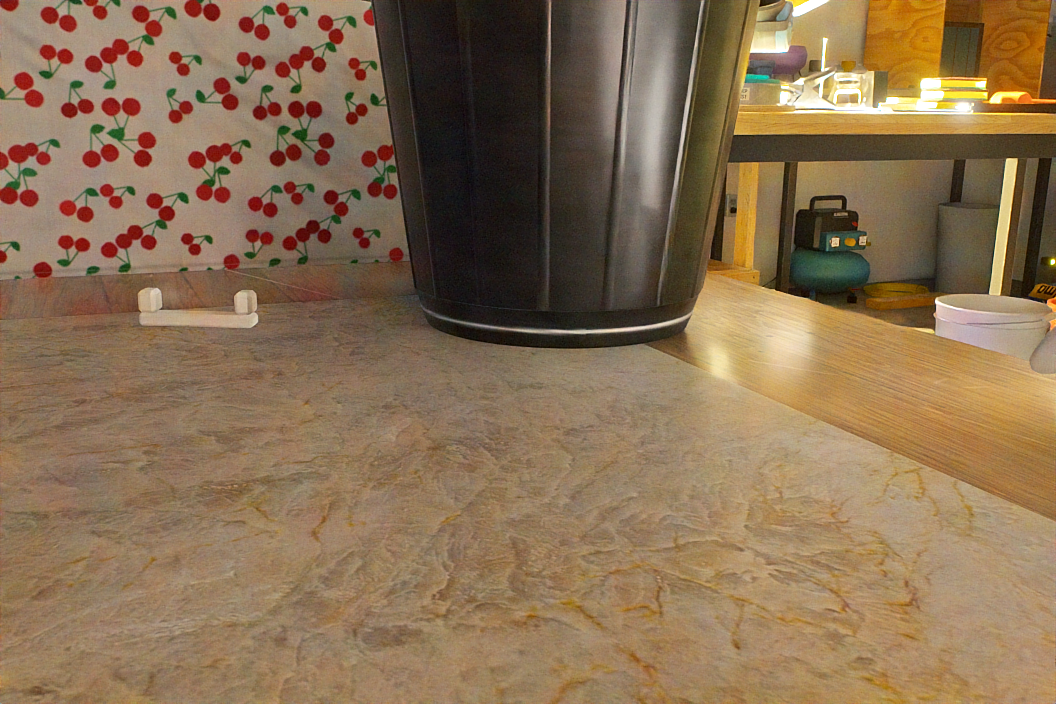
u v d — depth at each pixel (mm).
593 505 480
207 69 1068
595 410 626
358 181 1155
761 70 4053
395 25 750
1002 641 366
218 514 463
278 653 350
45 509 466
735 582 406
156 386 662
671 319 808
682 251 783
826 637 366
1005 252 3078
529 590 396
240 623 369
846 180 5203
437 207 771
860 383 705
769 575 412
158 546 430
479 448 555
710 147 769
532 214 736
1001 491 513
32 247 1040
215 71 1071
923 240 5486
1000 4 5028
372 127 1148
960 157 2072
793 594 397
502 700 324
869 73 2461
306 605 382
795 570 417
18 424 584
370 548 431
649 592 396
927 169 5390
